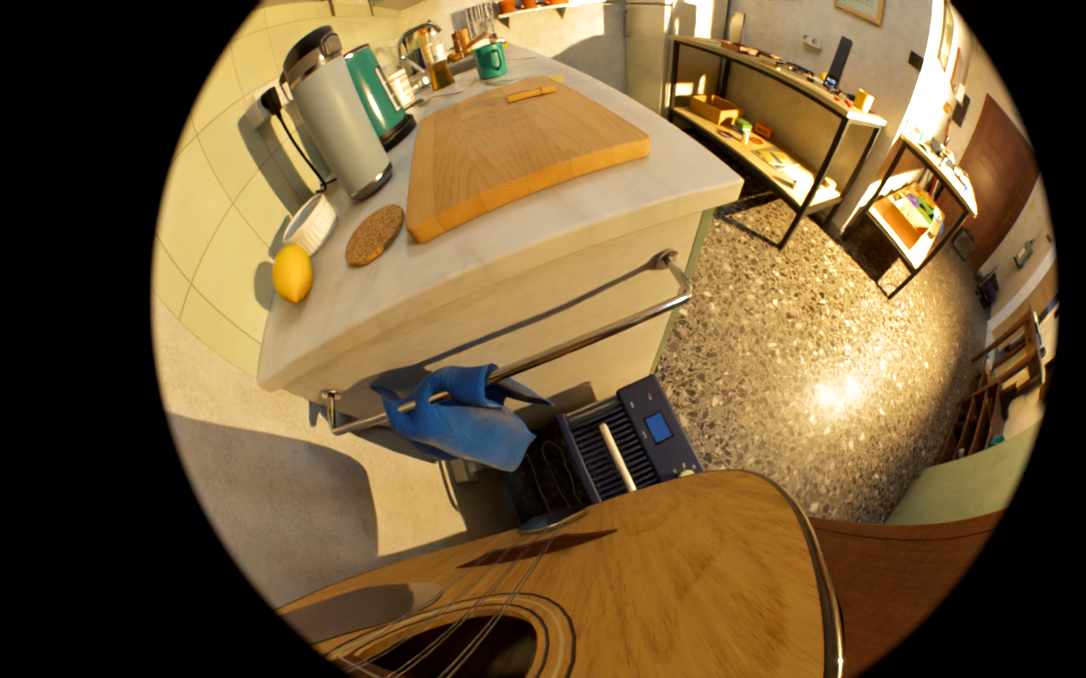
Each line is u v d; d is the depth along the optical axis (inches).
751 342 42.81
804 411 35.75
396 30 29.64
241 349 4.78
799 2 26.31
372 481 11.24
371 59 9.30
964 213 18.16
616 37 62.73
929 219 42.35
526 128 10.72
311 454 7.47
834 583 3.26
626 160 10.04
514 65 23.51
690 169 9.88
